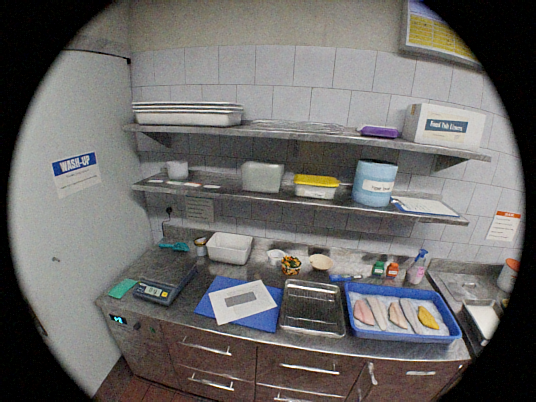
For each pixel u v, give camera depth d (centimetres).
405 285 127.9
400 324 97.3
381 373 91.6
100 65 98.6
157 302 107.2
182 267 123.6
